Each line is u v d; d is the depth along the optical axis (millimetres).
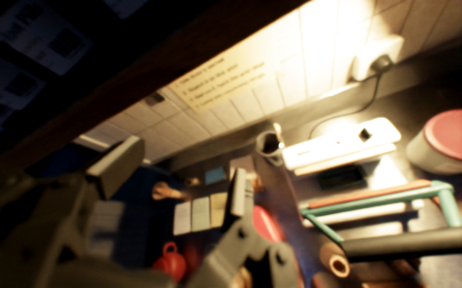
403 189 253
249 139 590
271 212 473
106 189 84
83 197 69
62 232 52
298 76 402
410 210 329
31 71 176
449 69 421
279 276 63
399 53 383
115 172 87
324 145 348
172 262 472
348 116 500
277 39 319
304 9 282
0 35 125
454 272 290
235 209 82
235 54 333
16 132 202
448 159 317
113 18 258
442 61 395
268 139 524
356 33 329
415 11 308
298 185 439
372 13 302
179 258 495
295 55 354
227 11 93
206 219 553
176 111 450
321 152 344
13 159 186
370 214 349
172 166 698
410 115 429
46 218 56
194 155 639
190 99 419
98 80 130
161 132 521
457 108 393
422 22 327
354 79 434
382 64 347
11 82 164
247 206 91
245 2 90
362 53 354
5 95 168
